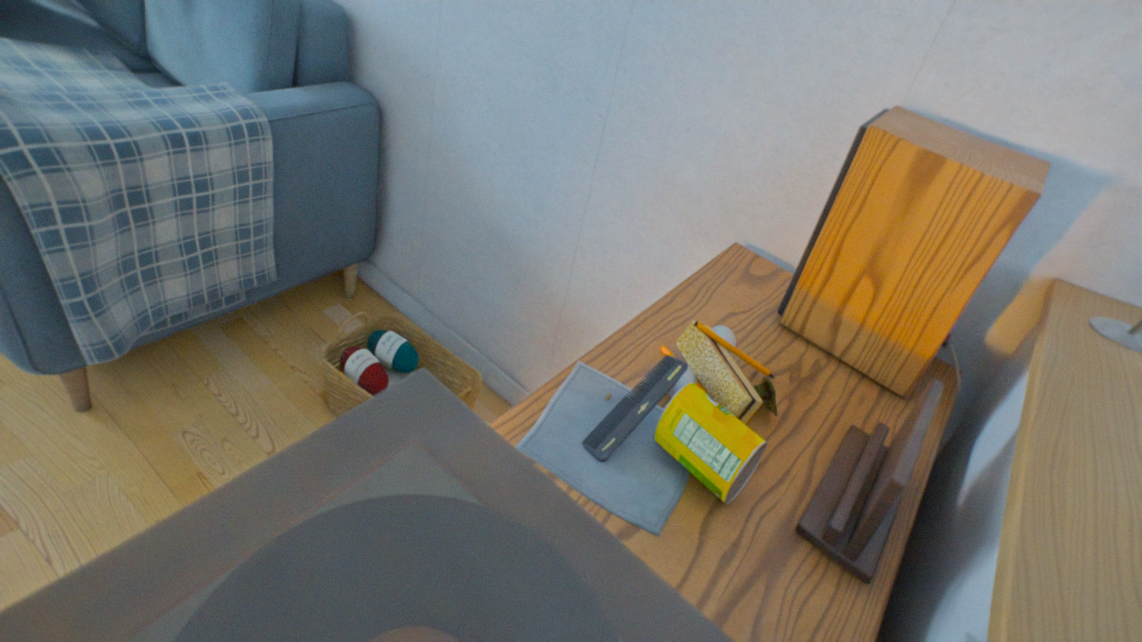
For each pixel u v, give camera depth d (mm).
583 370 827
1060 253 962
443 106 1653
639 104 1303
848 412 894
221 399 1629
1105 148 906
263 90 1639
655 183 1337
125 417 1527
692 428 696
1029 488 579
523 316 1717
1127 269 933
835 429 858
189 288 1489
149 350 1696
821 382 933
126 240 1336
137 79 1823
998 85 943
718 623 599
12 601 1216
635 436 759
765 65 1128
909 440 669
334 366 1685
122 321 1369
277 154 1537
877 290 916
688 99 1235
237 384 1677
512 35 1446
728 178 1235
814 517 712
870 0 1002
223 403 1621
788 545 689
